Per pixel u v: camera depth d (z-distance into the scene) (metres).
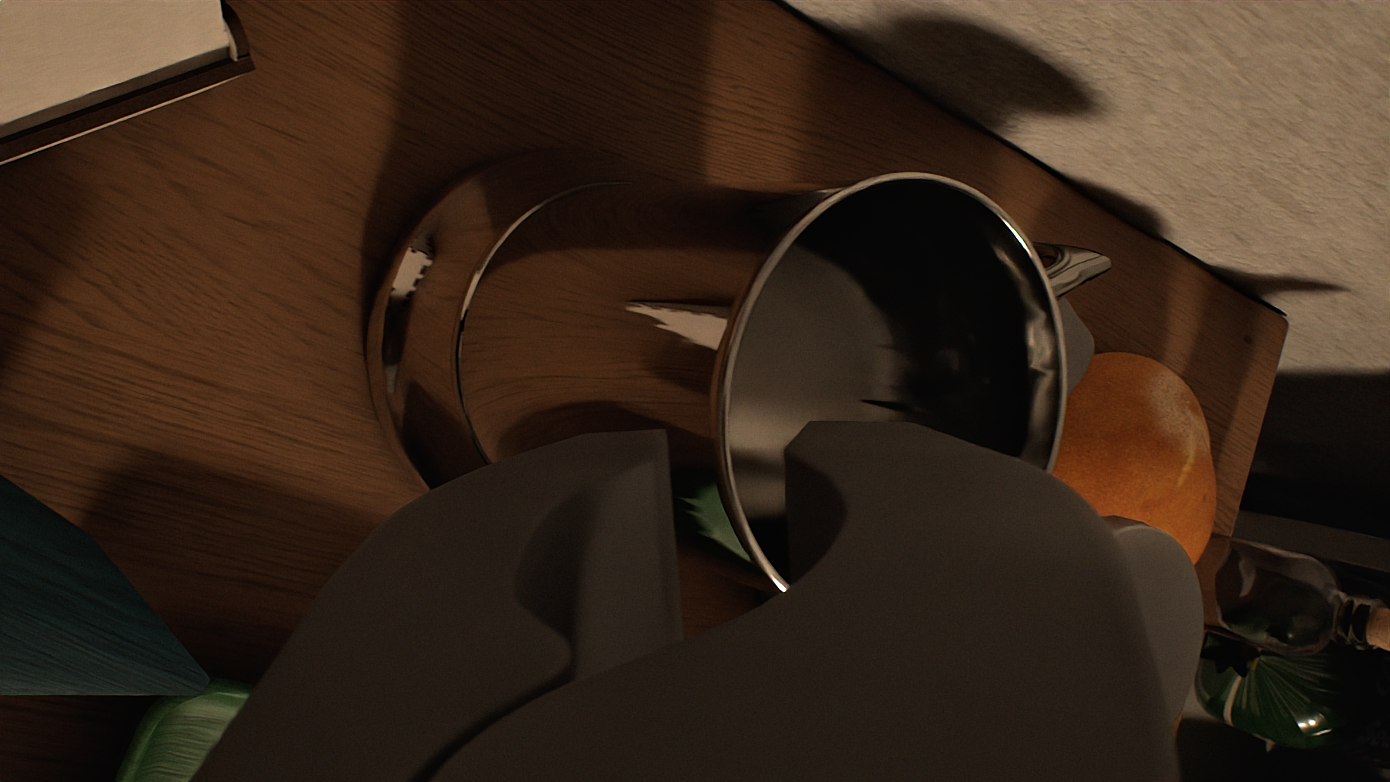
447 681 0.092
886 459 0.136
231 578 0.321
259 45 0.312
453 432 0.317
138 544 0.308
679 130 0.381
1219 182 0.437
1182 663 0.346
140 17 0.250
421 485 0.339
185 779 0.316
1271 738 0.930
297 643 0.099
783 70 0.400
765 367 0.342
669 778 0.079
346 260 0.329
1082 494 0.431
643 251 0.254
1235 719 0.950
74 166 0.292
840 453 0.141
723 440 0.214
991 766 0.077
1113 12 0.340
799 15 0.408
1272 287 0.537
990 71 0.405
